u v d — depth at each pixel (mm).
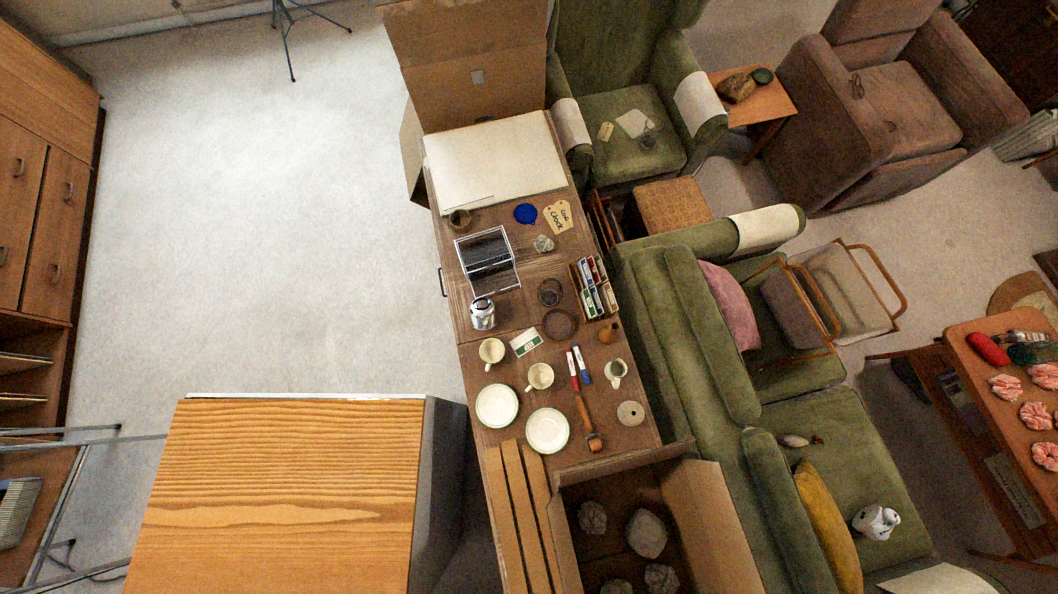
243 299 2057
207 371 1935
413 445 1087
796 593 959
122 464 1797
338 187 2281
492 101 1487
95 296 2065
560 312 1247
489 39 1242
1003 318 1565
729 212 2218
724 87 1891
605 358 1208
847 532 1143
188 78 2557
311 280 2091
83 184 2159
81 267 2097
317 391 1901
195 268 2116
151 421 1858
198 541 1012
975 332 1519
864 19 1766
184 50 2638
